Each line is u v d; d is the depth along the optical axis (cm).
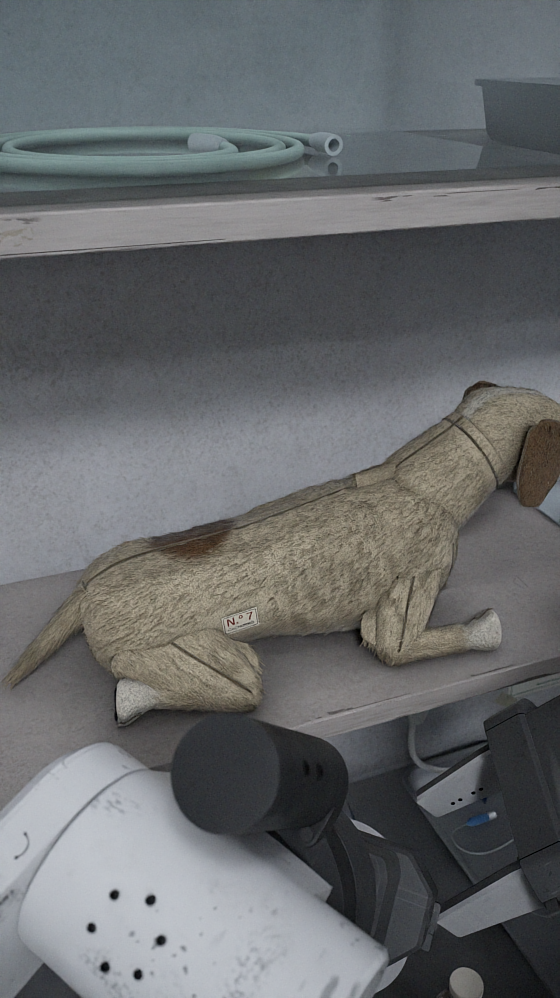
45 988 78.3
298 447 77.9
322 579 58.7
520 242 76.9
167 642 55.7
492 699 103.9
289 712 56.9
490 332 80.0
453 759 100.8
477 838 93.1
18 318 63.9
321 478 80.3
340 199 39.4
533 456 60.5
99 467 71.6
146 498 74.5
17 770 52.3
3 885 25.1
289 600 58.6
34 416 67.6
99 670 60.6
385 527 59.6
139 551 57.8
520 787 43.6
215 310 69.2
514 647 63.1
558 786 42.4
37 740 54.5
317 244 69.9
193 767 25.6
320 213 39.4
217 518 78.1
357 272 72.3
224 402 73.2
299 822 29.3
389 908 40.9
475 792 49.6
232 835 27.7
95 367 67.7
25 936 26.4
